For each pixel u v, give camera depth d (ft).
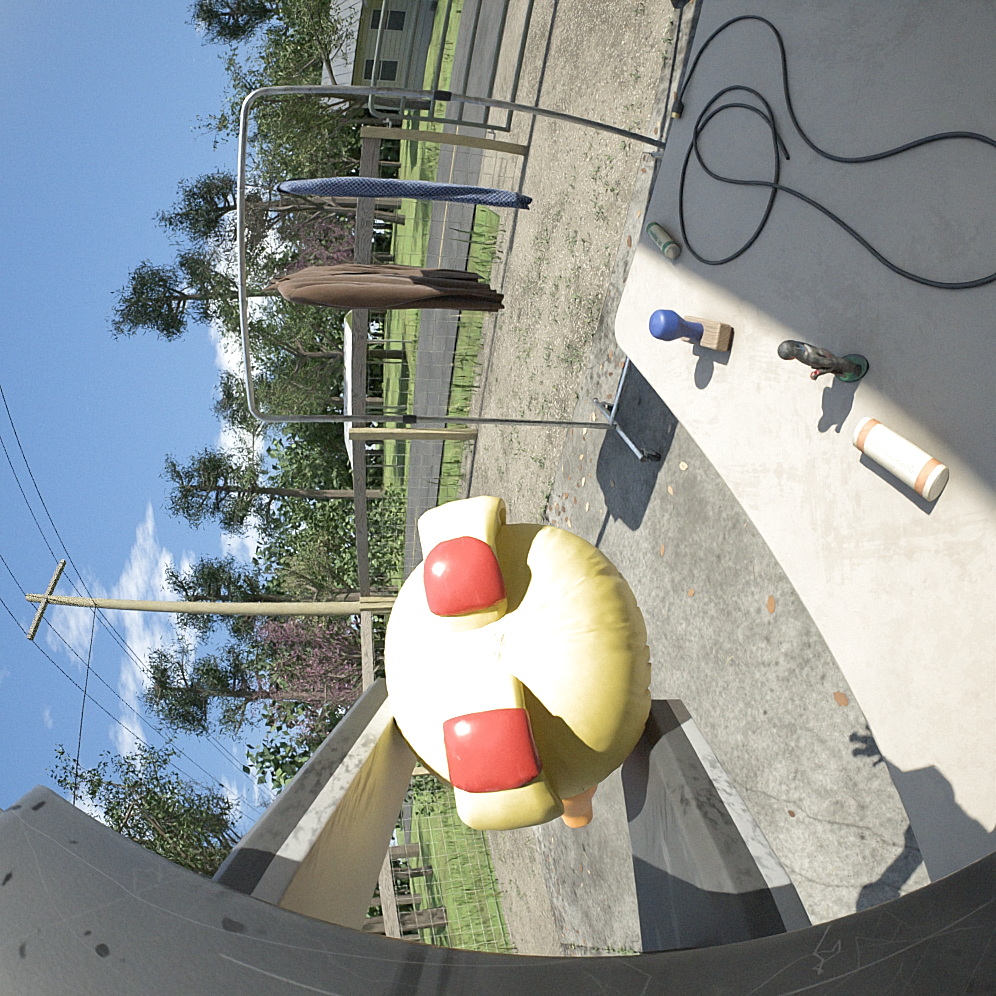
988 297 0.514
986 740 0.487
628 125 5.615
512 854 11.776
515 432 11.645
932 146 0.525
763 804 3.463
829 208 0.867
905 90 0.523
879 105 0.611
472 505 0.233
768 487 1.203
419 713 0.205
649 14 4.408
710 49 1.103
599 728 0.191
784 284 1.076
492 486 14.056
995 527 0.549
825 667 3.086
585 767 0.193
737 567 4.275
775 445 1.172
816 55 0.717
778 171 0.994
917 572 0.729
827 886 2.432
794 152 0.924
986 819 0.419
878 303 0.791
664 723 0.232
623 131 3.842
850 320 0.879
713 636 4.573
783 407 1.134
